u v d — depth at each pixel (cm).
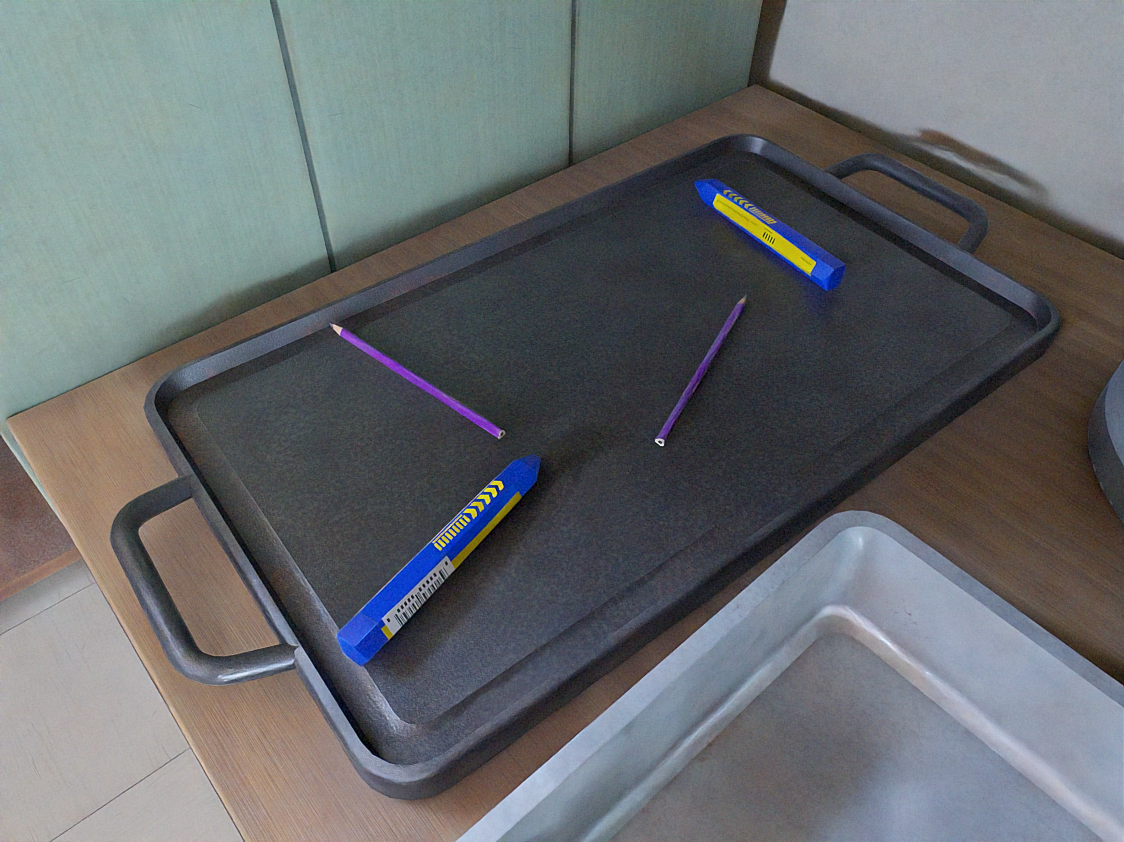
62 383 42.5
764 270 47.9
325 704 29.9
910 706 32.1
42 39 33.6
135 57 36.2
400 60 44.6
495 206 54.1
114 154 37.9
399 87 45.5
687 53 59.0
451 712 30.5
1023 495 39.2
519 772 30.4
